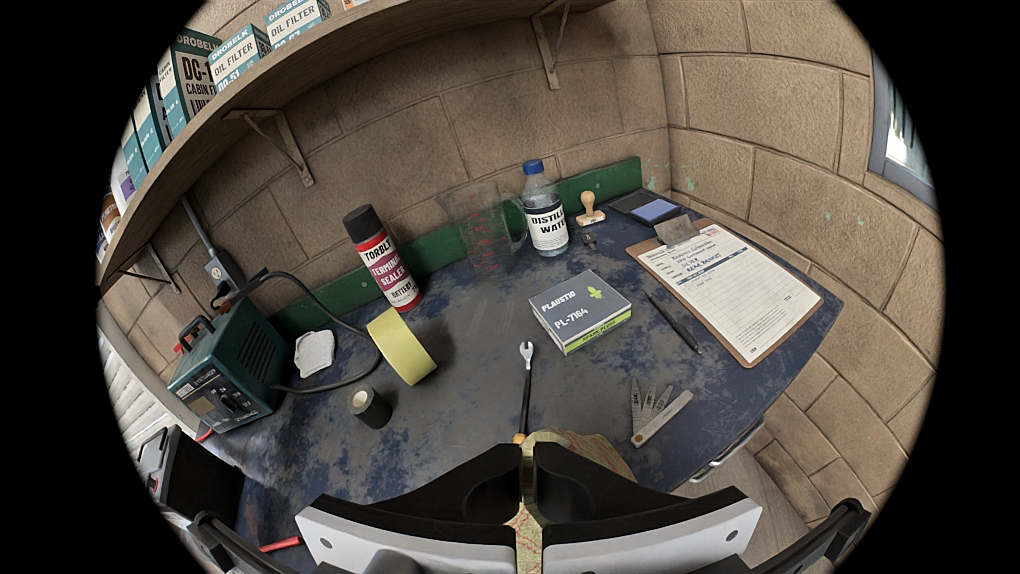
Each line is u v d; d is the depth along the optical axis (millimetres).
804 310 291
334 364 484
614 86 562
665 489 213
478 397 362
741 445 278
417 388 397
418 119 480
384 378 427
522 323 449
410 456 310
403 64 408
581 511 66
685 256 460
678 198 769
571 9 398
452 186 579
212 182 344
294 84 282
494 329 455
